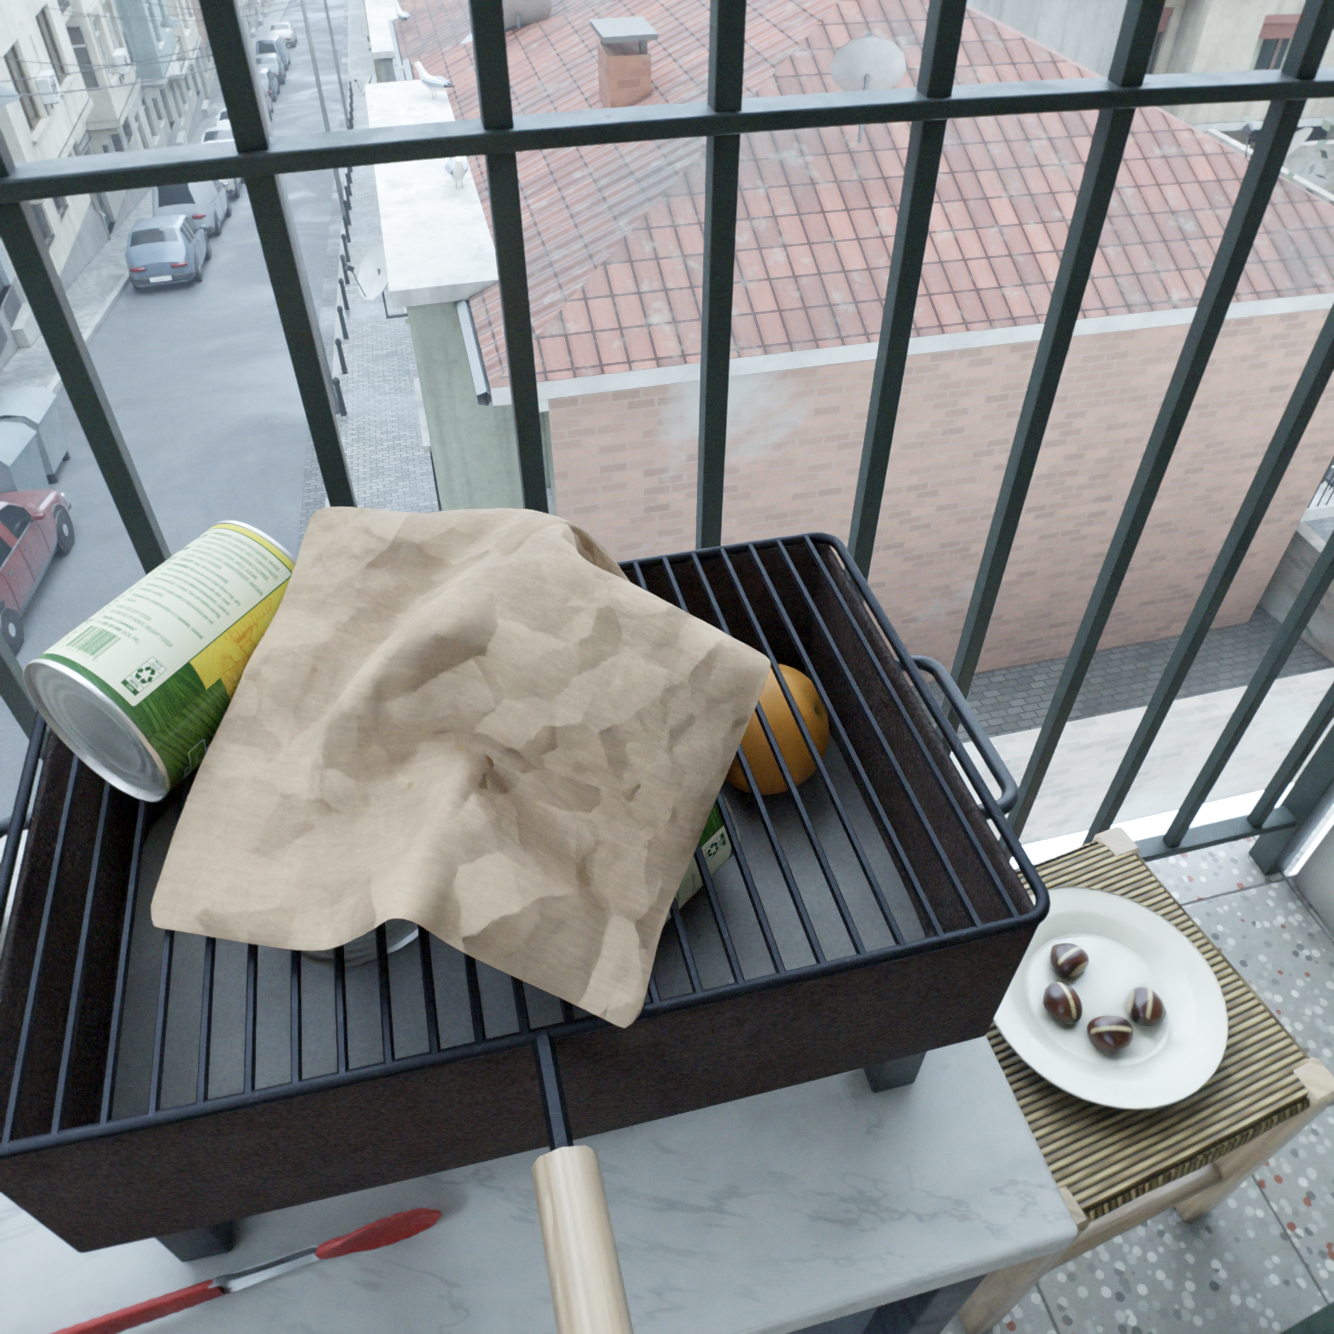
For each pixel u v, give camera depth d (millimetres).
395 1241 479
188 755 421
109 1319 434
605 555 421
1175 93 537
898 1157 509
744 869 420
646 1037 394
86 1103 439
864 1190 498
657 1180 501
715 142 504
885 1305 670
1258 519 798
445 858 355
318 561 435
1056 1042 793
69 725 435
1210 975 820
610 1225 326
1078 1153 743
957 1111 525
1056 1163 738
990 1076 538
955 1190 498
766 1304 463
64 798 474
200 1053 363
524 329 547
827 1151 511
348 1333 453
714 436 623
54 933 439
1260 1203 974
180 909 392
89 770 510
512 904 362
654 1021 386
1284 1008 1117
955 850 474
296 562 448
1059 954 829
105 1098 351
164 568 439
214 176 455
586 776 382
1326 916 1189
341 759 383
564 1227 317
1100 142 557
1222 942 1176
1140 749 987
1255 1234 954
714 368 591
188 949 505
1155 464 730
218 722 430
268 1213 488
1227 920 1196
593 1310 300
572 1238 314
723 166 513
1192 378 683
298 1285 466
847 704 584
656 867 398
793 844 552
